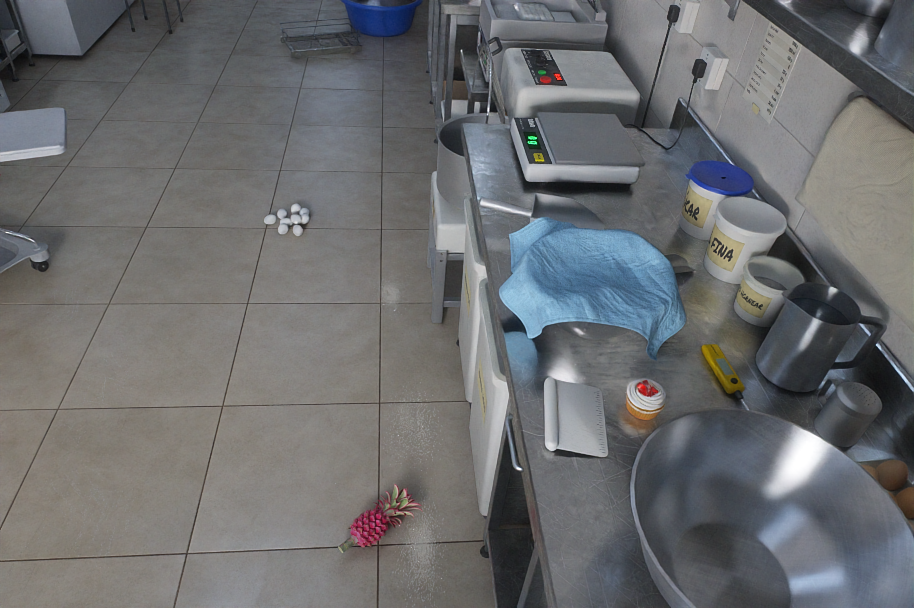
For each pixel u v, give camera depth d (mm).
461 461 2048
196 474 1945
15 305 2434
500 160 1733
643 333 1103
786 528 919
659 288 1187
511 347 1196
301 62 4398
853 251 1084
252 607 1663
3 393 2120
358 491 1941
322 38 4664
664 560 881
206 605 1659
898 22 782
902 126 1012
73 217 2880
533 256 1227
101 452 1978
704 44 1773
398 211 3100
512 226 1498
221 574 1722
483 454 1692
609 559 894
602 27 2344
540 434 1049
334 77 4246
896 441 1081
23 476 1897
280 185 3201
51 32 4038
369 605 1688
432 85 3887
